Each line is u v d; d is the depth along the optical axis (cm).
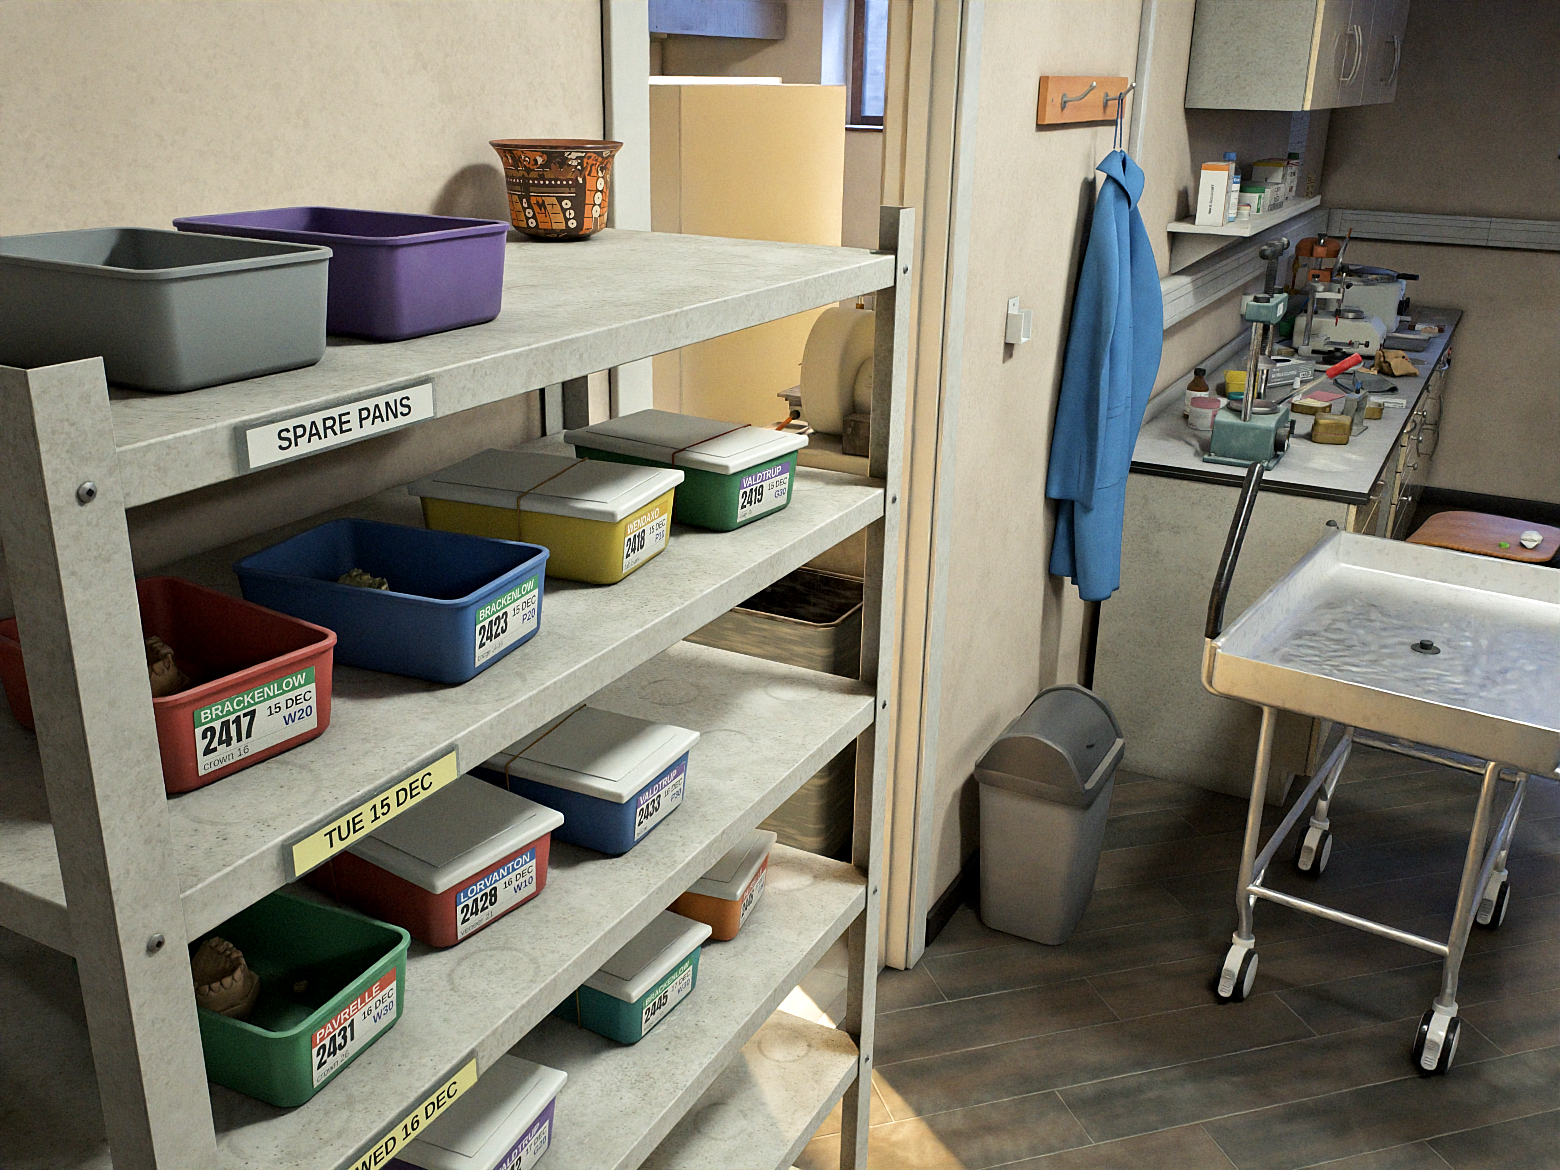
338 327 85.2
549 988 99.1
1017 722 308.9
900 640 275.0
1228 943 293.2
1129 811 366.5
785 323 382.8
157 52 104.9
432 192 133.2
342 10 119.7
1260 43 368.6
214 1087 87.9
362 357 80.2
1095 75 308.0
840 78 735.7
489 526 110.8
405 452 136.2
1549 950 311.1
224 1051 85.9
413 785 81.5
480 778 117.2
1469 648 289.9
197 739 76.6
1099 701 315.2
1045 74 279.2
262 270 72.5
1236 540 270.1
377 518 125.0
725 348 357.0
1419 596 318.6
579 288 106.6
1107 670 382.0
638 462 124.8
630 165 158.2
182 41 106.6
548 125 146.5
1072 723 303.5
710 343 350.1
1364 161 612.9
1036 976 298.7
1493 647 290.6
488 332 88.4
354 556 104.8
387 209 128.4
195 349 70.3
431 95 130.8
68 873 65.4
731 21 671.3
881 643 142.7
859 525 133.2
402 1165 105.5
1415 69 593.8
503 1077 112.1
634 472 115.6
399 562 103.5
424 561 102.7
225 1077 86.9
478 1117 107.8
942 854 309.7
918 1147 250.6
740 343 363.2
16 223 97.6
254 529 121.3
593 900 108.4
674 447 123.6
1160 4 343.8
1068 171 303.1
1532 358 604.8
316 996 96.2
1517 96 579.6
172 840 73.0
